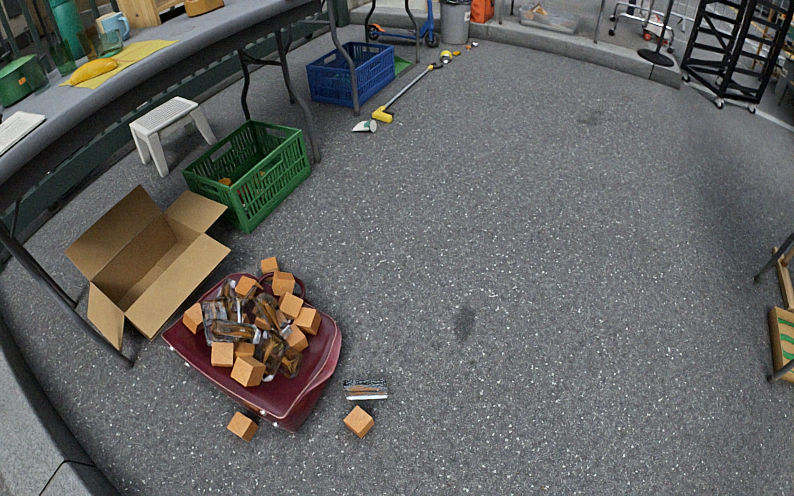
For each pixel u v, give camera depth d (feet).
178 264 3.454
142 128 5.020
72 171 5.035
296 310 3.032
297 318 3.057
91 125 2.191
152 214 3.922
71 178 5.055
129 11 3.211
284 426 2.581
